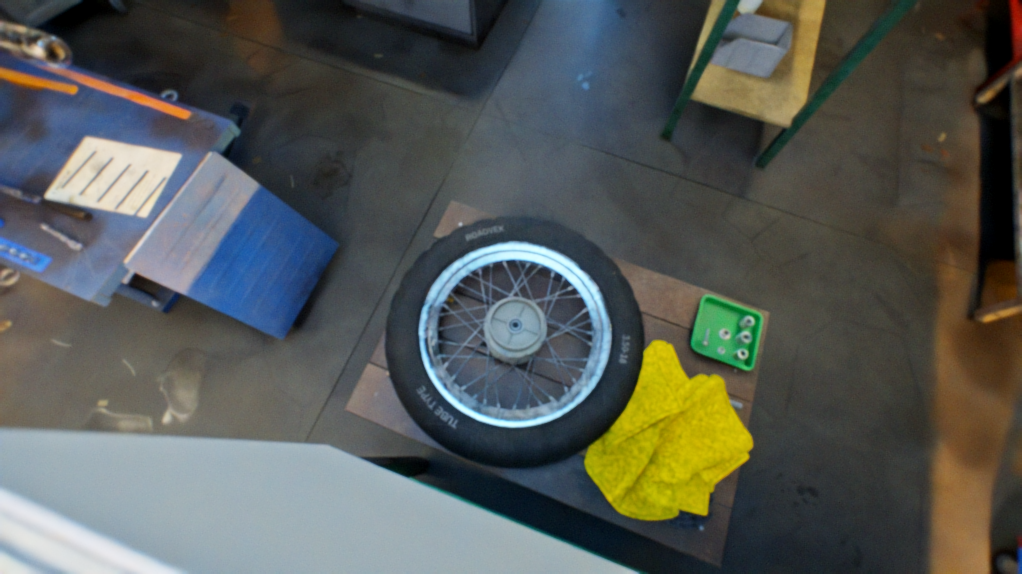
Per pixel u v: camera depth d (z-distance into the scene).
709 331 1.100
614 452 0.991
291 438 1.467
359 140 1.910
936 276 1.716
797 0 1.897
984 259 1.746
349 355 1.571
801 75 1.741
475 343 1.083
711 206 1.815
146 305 1.627
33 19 1.945
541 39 2.144
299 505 0.326
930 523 1.402
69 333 1.585
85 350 1.563
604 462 0.984
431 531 0.410
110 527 0.189
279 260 1.454
